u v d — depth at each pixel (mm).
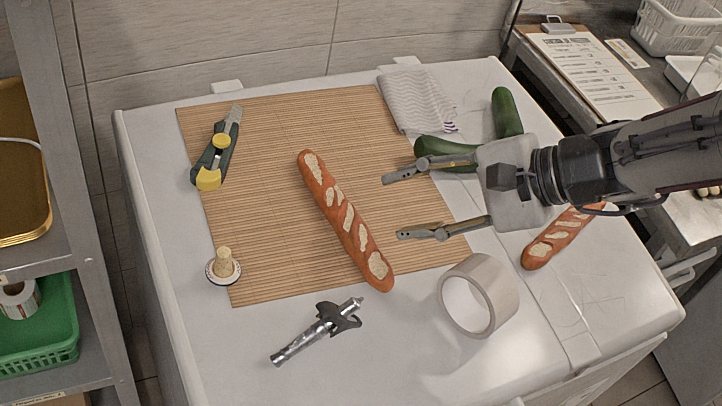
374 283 735
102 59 945
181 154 880
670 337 1514
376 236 796
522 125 867
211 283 755
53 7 837
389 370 691
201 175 822
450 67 1024
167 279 757
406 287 755
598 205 813
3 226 722
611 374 854
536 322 727
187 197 833
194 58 999
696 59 1026
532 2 1035
